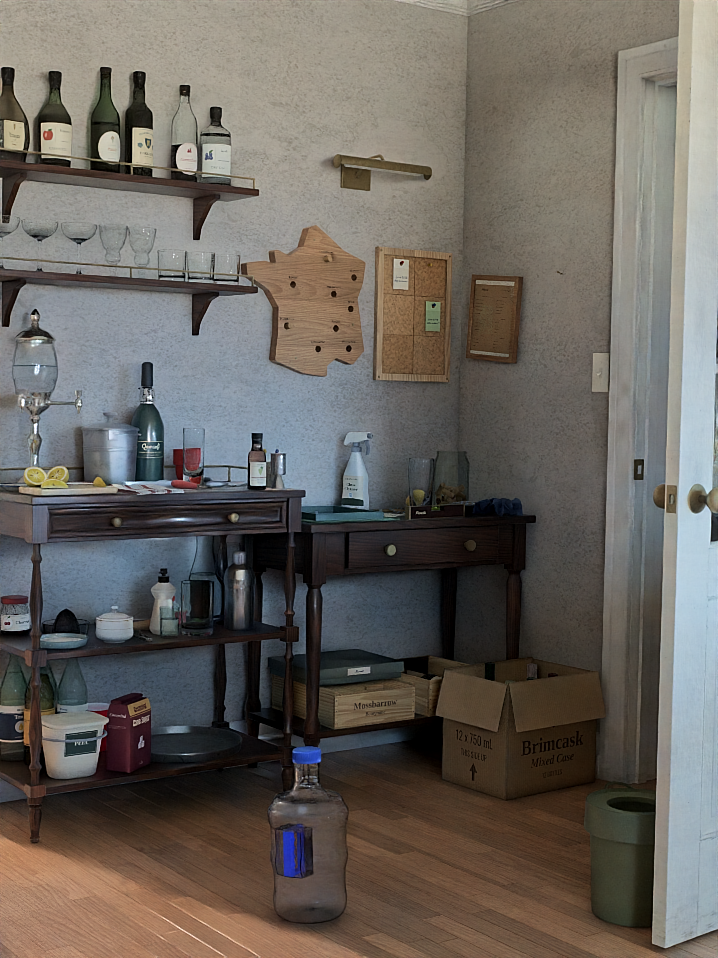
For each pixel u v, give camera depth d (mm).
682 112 2908
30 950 2936
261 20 4363
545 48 4521
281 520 4010
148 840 3677
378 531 4224
